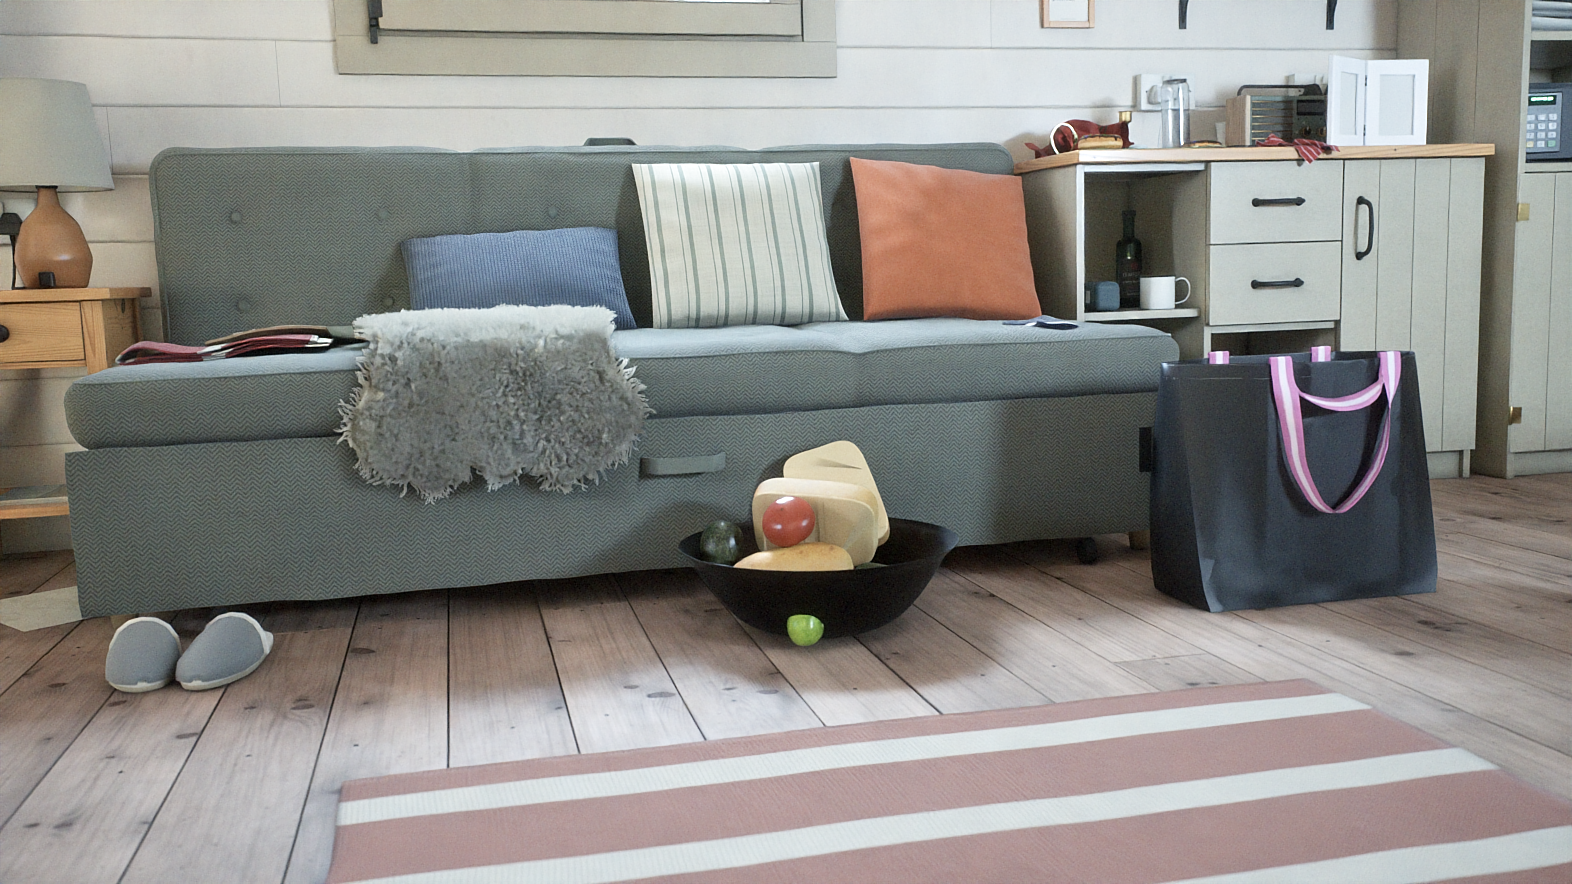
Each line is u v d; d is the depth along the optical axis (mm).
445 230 2907
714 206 2902
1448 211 3297
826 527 2181
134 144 2967
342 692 1902
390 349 2178
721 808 1434
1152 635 2065
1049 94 3450
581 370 2242
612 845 1350
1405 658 1915
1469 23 3405
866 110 3341
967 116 3405
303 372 2184
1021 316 3005
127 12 2936
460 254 2802
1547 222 3311
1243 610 2196
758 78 3270
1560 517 2882
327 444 2197
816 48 3277
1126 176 3427
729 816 1412
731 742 1623
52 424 2989
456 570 2264
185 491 2152
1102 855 1295
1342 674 1850
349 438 2171
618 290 2853
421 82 3091
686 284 2839
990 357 2449
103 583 2140
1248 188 3162
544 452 2231
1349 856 1281
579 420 2251
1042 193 3259
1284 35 3587
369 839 1376
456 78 3108
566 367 2250
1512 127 3288
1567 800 1391
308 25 3022
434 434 2177
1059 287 3198
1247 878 1241
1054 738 1610
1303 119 3397
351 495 2211
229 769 1616
